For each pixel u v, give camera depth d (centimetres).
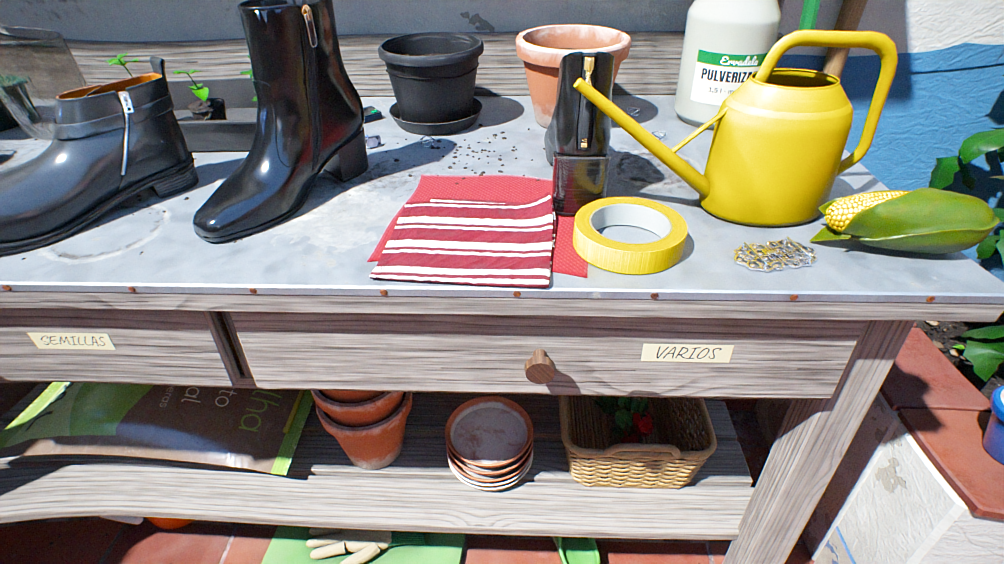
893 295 51.4
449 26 96.1
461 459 96.8
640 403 105.9
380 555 115.2
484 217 62.7
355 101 68.0
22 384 138.0
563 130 59.4
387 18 95.7
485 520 93.0
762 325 56.7
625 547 117.9
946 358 96.7
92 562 117.1
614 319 57.2
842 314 53.0
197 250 59.4
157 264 57.4
